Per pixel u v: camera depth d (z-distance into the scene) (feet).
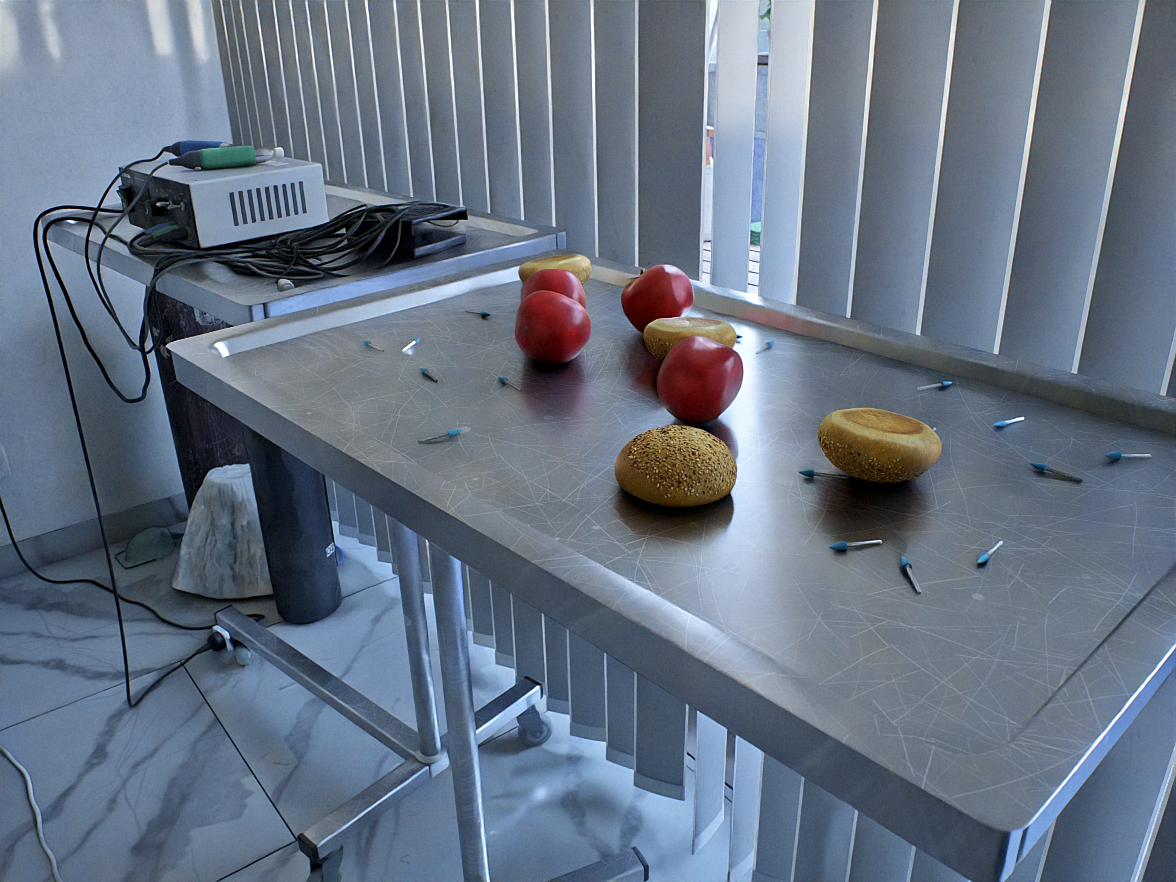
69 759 5.664
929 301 3.010
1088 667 1.375
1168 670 1.499
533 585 1.718
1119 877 3.149
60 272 7.092
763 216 3.349
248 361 2.783
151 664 6.483
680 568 1.732
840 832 4.129
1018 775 1.189
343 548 7.816
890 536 1.815
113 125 7.000
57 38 6.608
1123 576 1.671
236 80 7.137
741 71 3.442
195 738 5.817
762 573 1.711
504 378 2.565
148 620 6.951
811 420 2.311
